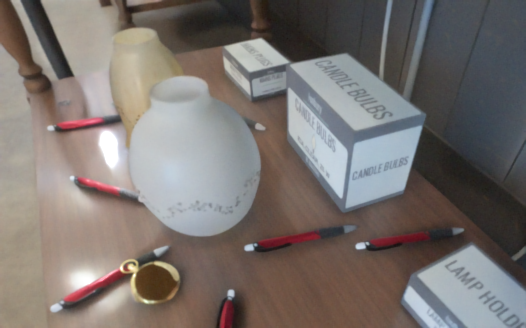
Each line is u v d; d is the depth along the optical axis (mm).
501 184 590
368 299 398
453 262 365
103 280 400
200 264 428
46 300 397
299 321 382
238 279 415
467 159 631
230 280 414
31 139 892
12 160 840
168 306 393
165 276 400
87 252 439
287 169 536
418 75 667
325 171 487
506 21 491
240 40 1254
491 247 444
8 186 783
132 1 910
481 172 612
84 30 1321
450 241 450
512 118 533
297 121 518
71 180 514
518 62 496
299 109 498
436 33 599
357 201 474
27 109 980
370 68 782
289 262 430
